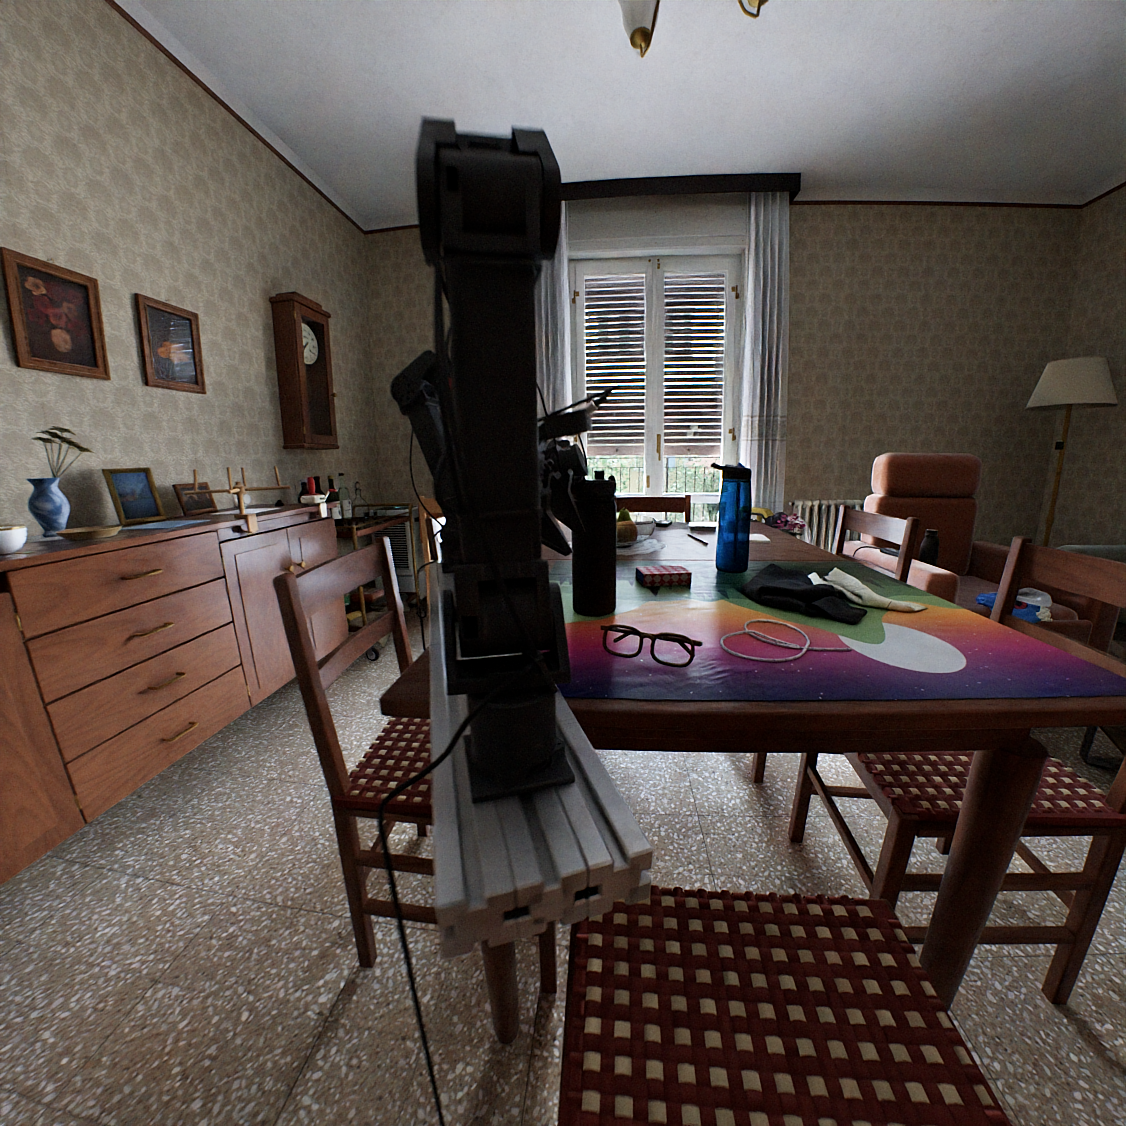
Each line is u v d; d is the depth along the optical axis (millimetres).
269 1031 694
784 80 1802
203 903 928
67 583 921
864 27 1522
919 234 2588
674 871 1040
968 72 1681
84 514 1306
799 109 1969
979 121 1951
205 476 1780
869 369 2795
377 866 751
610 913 516
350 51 1624
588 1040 383
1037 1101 561
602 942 479
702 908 517
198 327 1690
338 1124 580
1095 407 2313
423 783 754
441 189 228
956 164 2284
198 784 1321
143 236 1448
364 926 787
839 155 2287
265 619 1565
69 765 908
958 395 2761
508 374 256
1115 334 2304
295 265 2277
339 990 770
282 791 1311
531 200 237
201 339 1728
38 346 1153
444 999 762
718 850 1096
